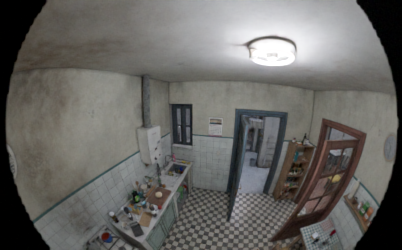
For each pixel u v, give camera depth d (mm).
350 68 334
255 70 1294
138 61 951
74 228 358
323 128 1550
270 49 508
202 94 2488
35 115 249
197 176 2952
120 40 490
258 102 2248
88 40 347
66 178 536
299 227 1034
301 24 272
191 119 2836
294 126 2136
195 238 1532
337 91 1093
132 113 1594
